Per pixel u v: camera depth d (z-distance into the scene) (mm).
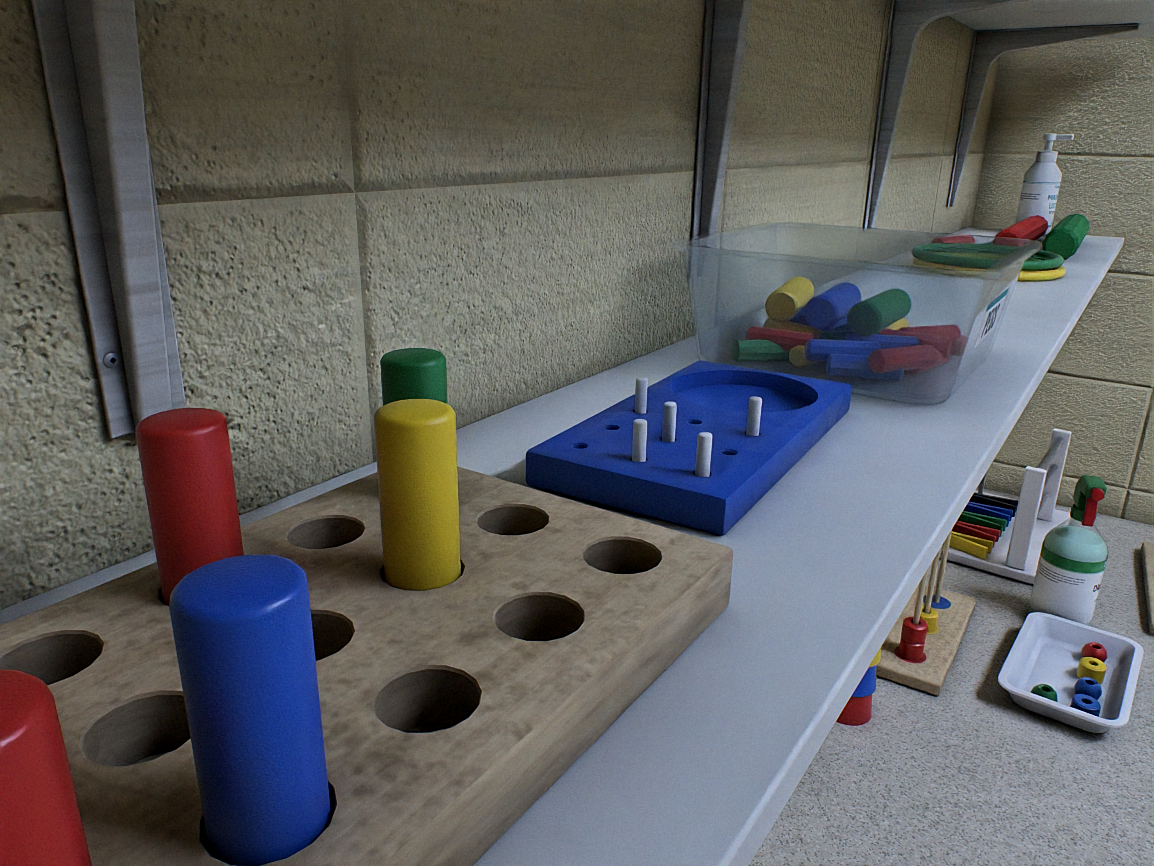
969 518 1551
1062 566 1234
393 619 251
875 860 865
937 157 1322
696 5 619
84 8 270
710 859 201
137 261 302
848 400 517
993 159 1618
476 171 460
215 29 324
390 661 232
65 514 314
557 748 218
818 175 900
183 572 253
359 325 413
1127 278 1547
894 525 375
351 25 375
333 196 385
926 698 1116
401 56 402
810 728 246
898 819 918
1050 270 1025
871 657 299
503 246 492
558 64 500
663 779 225
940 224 1435
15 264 283
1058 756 1015
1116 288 1561
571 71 512
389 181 411
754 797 220
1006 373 619
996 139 1606
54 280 295
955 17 1208
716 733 243
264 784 163
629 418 450
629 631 247
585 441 415
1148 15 1159
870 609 308
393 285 427
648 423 443
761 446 412
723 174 673
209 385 352
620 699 244
